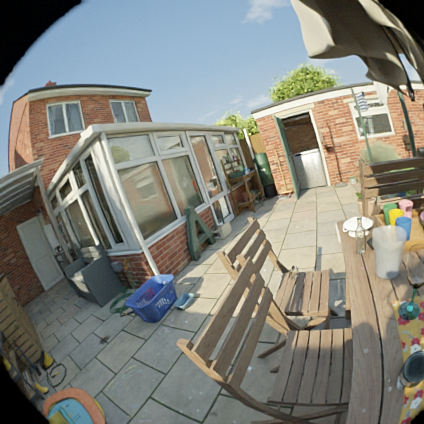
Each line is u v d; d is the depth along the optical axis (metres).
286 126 6.910
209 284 2.241
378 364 0.281
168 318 1.826
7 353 0.678
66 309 2.528
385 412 0.159
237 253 0.919
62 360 1.325
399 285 0.451
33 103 2.560
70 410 0.681
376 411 0.177
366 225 0.763
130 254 2.338
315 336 0.702
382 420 0.144
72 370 1.191
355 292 0.524
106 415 0.756
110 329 1.825
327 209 3.217
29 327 1.487
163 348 1.433
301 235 2.654
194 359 0.421
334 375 0.501
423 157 0.709
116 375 1.170
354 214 2.651
